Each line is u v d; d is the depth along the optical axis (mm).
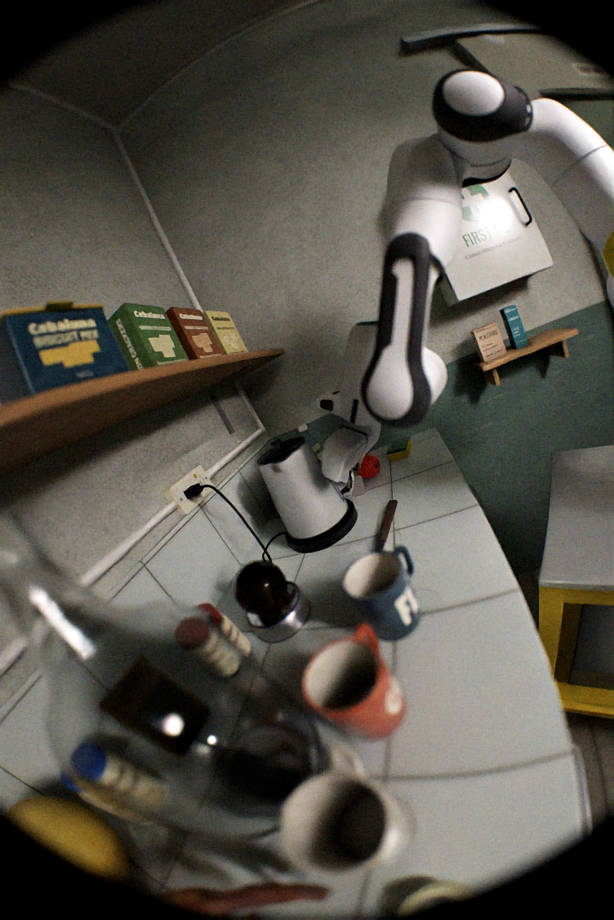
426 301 300
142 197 757
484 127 164
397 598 282
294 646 365
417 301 297
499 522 945
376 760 176
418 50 371
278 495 574
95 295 520
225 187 740
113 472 463
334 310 831
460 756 147
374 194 663
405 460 767
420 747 172
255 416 982
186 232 829
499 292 682
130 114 632
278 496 576
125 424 520
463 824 87
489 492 915
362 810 129
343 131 590
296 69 495
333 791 130
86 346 295
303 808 113
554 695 148
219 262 851
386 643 307
